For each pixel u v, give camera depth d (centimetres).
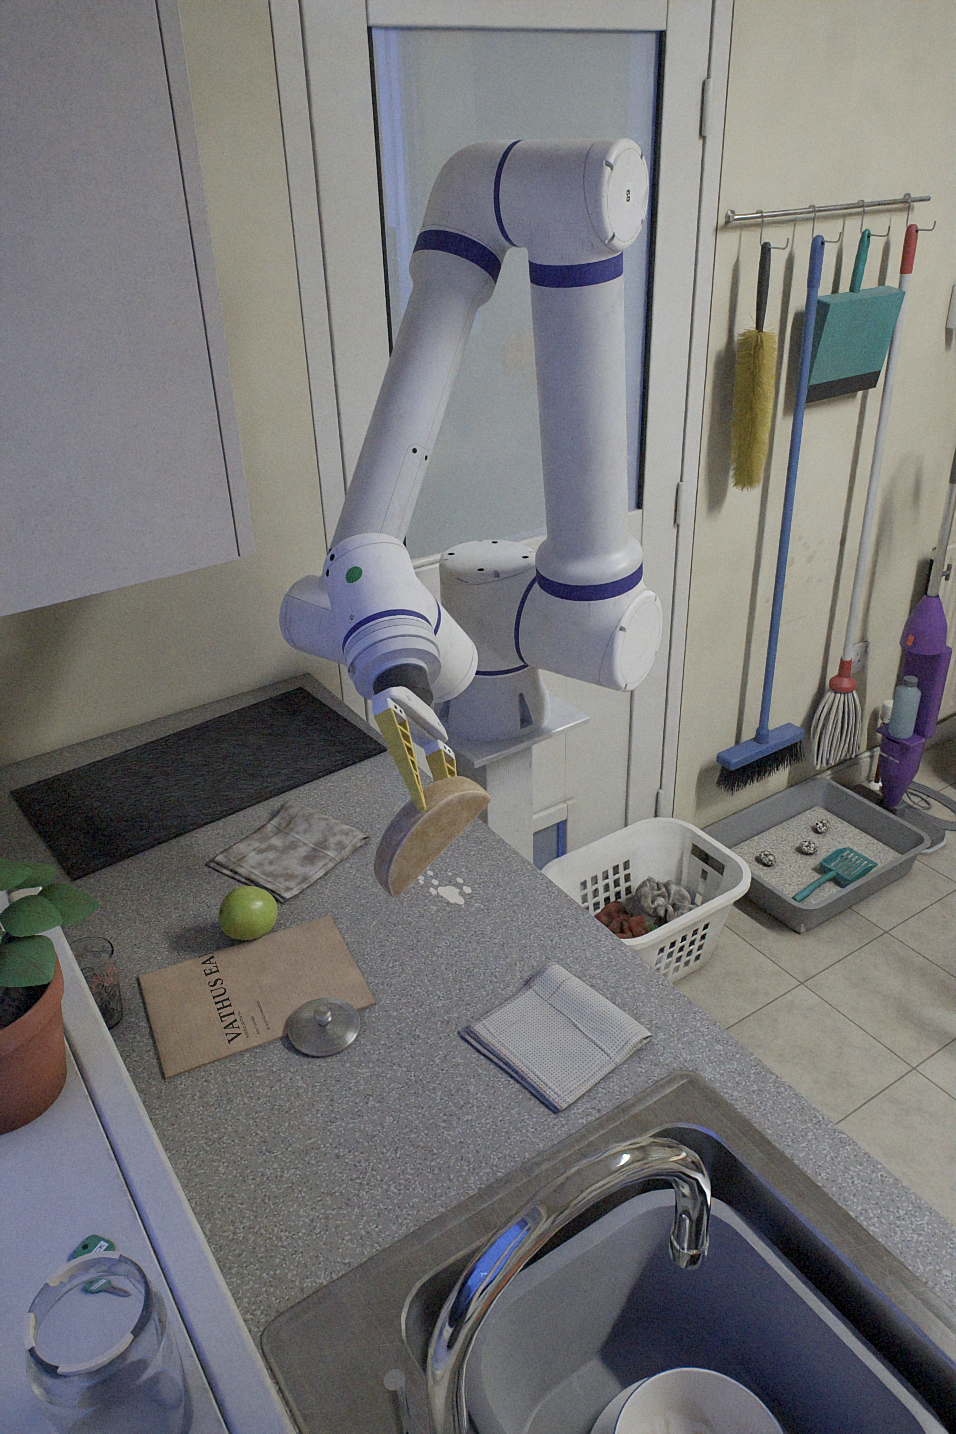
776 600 248.4
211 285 94.9
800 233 216.3
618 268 127.1
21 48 80.0
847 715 280.3
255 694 184.7
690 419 219.8
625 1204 99.2
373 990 120.6
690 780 269.9
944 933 257.0
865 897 268.1
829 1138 101.4
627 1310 101.1
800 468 245.5
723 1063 109.8
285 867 140.4
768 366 213.5
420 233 129.9
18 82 80.8
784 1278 92.4
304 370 168.4
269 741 169.5
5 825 151.8
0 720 163.4
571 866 248.4
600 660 151.5
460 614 163.8
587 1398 96.9
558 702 181.4
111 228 88.4
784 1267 93.3
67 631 163.7
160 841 146.5
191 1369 63.6
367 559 112.2
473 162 126.0
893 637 296.7
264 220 155.8
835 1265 91.6
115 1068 84.3
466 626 164.2
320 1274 91.0
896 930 258.4
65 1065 82.8
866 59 207.8
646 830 259.1
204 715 178.6
